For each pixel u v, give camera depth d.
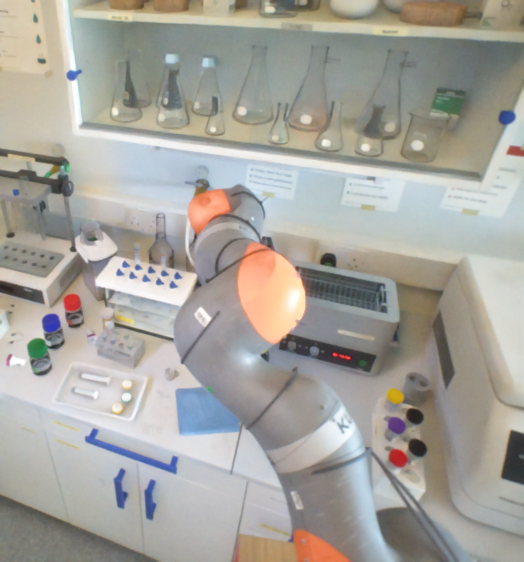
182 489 1.199
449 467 0.967
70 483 1.431
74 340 1.338
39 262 1.484
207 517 1.236
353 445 0.585
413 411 1.001
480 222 1.210
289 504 0.607
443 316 1.173
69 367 1.232
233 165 1.371
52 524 1.728
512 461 0.812
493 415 0.836
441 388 1.094
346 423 0.600
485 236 1.225
